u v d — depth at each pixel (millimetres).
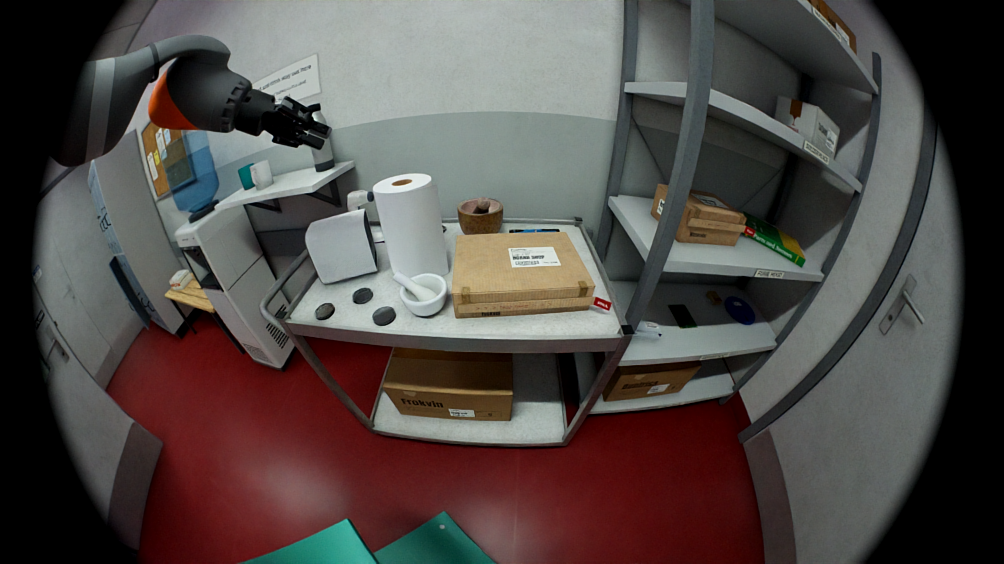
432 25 558
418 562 584
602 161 803
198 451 648
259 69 562
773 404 721
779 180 699
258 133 283
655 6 443
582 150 788
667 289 1037
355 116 739
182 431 682
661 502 733
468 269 559
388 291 608
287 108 269
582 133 754
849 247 393
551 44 587
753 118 311
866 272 309
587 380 1127
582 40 567
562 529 714
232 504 526
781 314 780
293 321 499
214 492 521
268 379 1163
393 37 576
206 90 164
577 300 527
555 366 1158
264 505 604
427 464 940
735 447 834
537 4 507
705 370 1095
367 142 799
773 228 673
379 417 940
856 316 341
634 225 667
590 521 727
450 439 878
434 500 814
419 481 875
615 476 871
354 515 706
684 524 620
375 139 793
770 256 573
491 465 950
